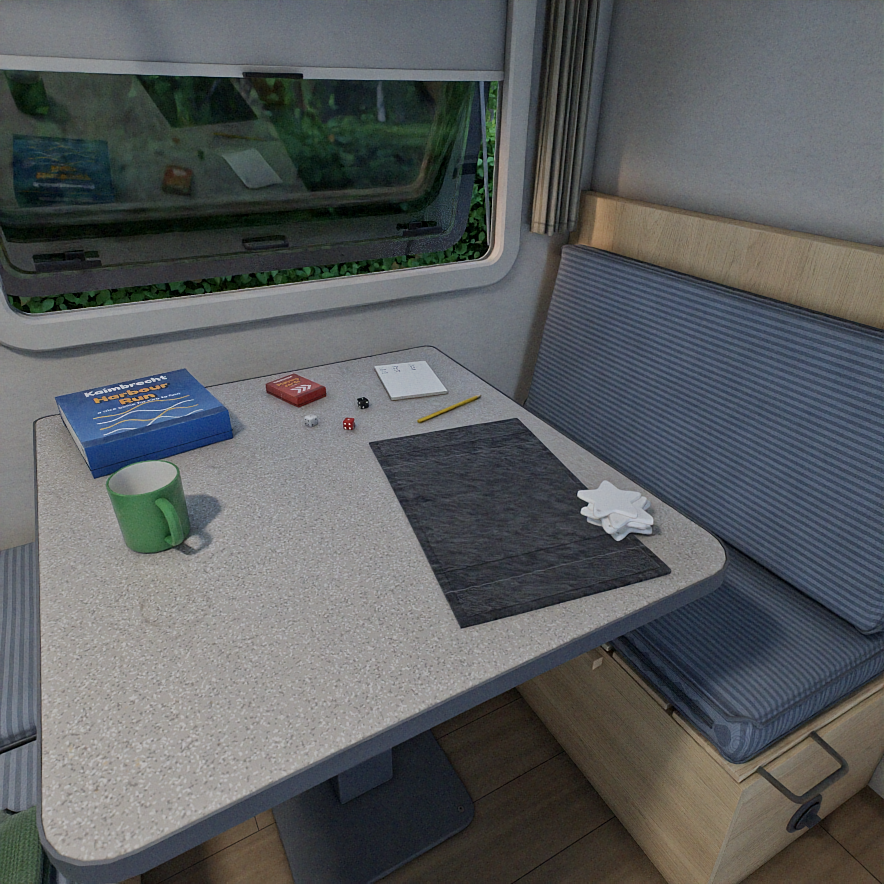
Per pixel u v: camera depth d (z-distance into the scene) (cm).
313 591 70.3
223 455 95.4
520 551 75.9
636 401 132.5
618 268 134.1
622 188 146.0
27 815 73.2
